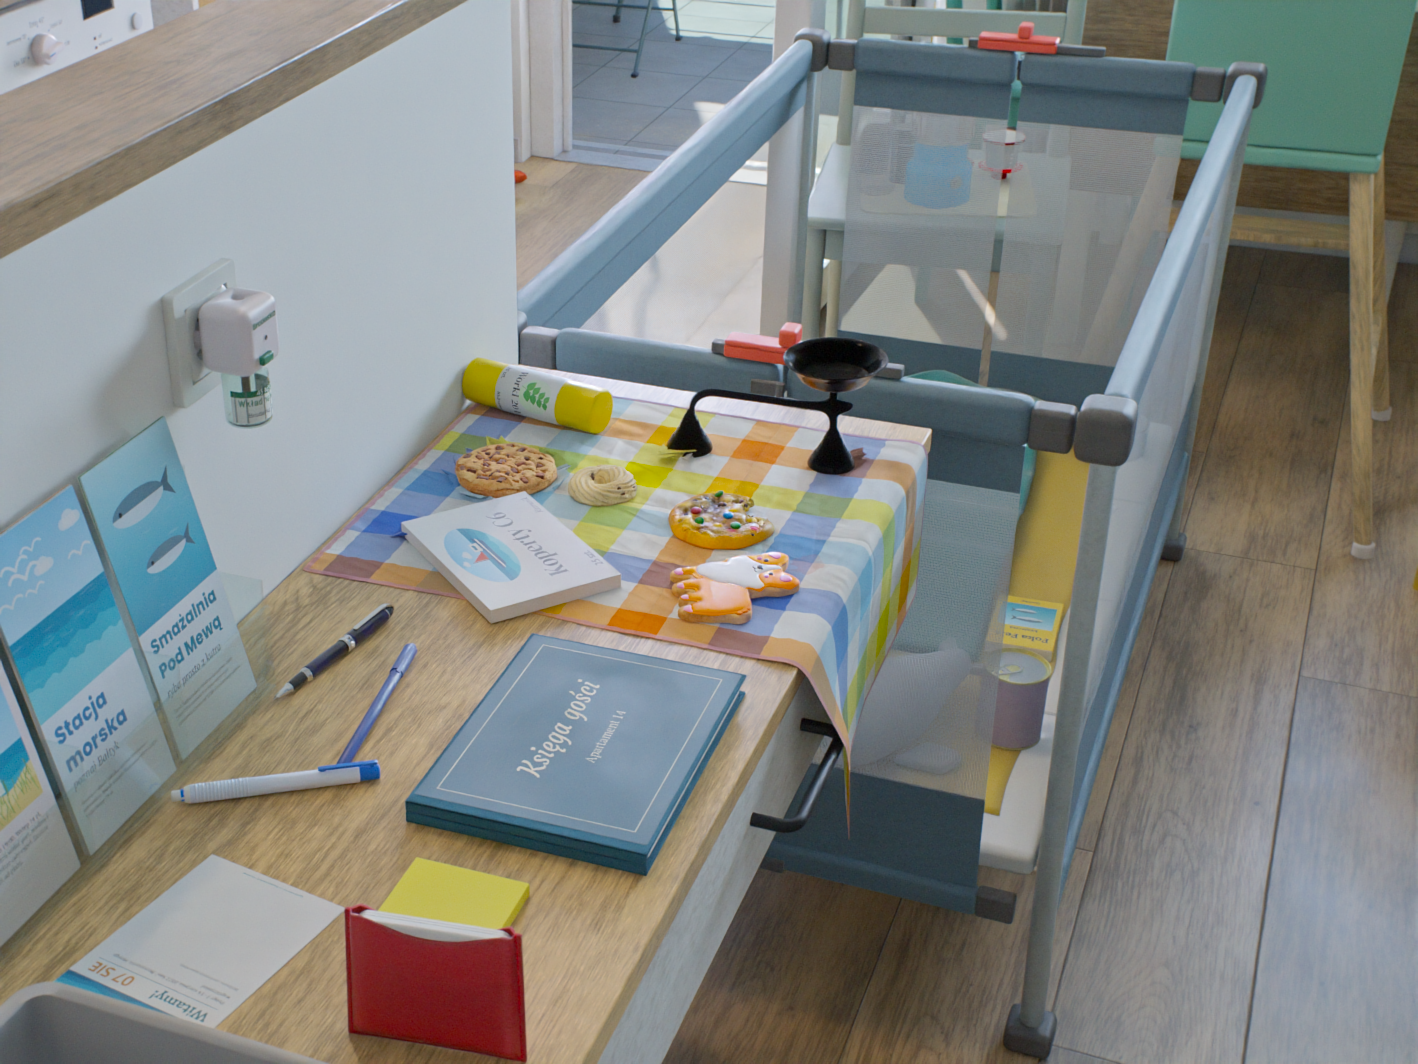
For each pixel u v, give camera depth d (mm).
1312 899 2448
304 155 1503
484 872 1261
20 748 1218
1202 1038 2238
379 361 1682
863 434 1814
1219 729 2760
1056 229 3167
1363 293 3096
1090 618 1956
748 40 5864
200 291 1380
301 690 1444
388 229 1655
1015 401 1881
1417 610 3038
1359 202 3073
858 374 1726
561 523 1638
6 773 1207
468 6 1728
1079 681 1989
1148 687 2850
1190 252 2235
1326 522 3278
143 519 1333
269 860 1273
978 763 2087
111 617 1298
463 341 1841
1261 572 3136
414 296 1725
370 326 1655
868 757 2136
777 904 2428
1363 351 3112
